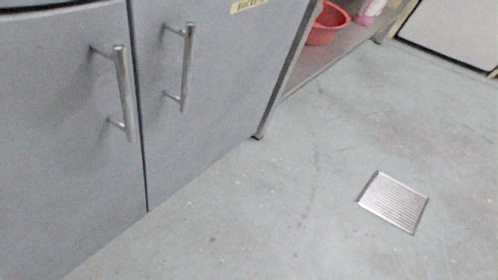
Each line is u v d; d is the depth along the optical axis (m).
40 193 0.419
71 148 0.405
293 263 0.855
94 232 0.619
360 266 0.888
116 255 0.784
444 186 1.175
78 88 0.349
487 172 1.278
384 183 1.122
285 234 0.911
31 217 0.440
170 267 0.788
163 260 0.796
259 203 0.966
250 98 0.792
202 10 0.423
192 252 0.824
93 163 0.463
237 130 0.884
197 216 0.897
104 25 0.322
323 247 0.906
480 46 1.790
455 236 1.026
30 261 0.518
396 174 1.171
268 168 1.071
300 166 1.106
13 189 0.380
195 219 0.889
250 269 0.822
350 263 0.888
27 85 0.302
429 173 1.209
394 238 0.974
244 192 0.984
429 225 1.035
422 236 1.000
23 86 0.300
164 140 0.585
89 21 0.306
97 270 0.754
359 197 1.055
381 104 1.477
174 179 0.760
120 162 0.519
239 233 0.885
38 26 0.275
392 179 1.144
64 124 0.369
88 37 0.317
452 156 1.308
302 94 1.413
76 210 0.514
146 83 0.434
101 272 0.752
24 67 0.289
